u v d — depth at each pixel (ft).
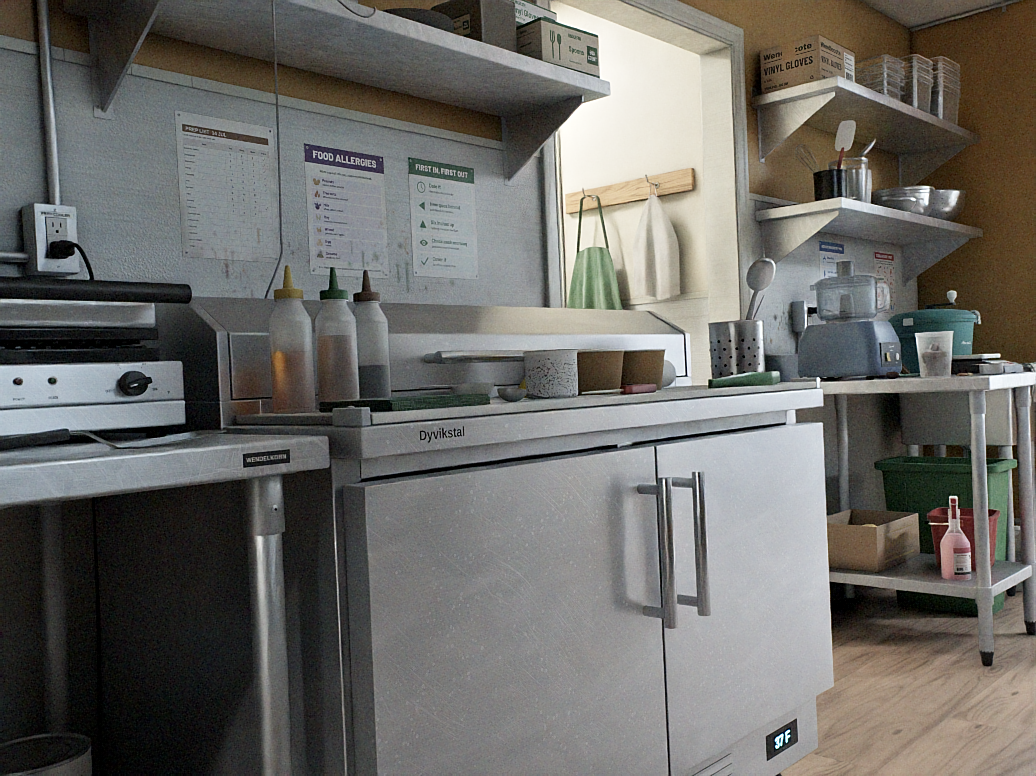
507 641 4.511
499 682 4.468
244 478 3.778
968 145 14.376
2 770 4.569
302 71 6.915
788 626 6.433
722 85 11.197
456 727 4.269
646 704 5.281
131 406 4.278
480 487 4.403
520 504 4.592
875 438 13.761
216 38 6.236
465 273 8.024
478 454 4.682
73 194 5.744
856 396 13.345
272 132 6.721
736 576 5.977
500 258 8.334
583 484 4.932
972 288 14.419
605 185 12.634
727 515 5.917
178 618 5.000
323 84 7.042
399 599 4.050
